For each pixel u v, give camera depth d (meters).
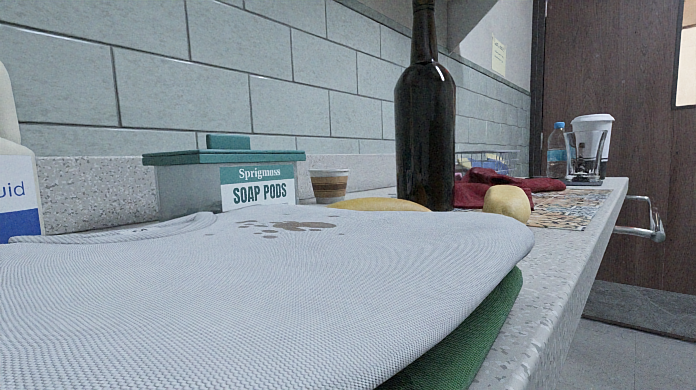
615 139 1.866
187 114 0.519
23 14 0.381
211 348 0.063
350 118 0.809
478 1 1.112
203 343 0.065
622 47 1.810
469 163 1.026
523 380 0.116
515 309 0.166
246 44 0.590
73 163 0.407
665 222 1.774
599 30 1.862
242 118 0.591
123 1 0.451
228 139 0.417
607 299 1.962
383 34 0.895
